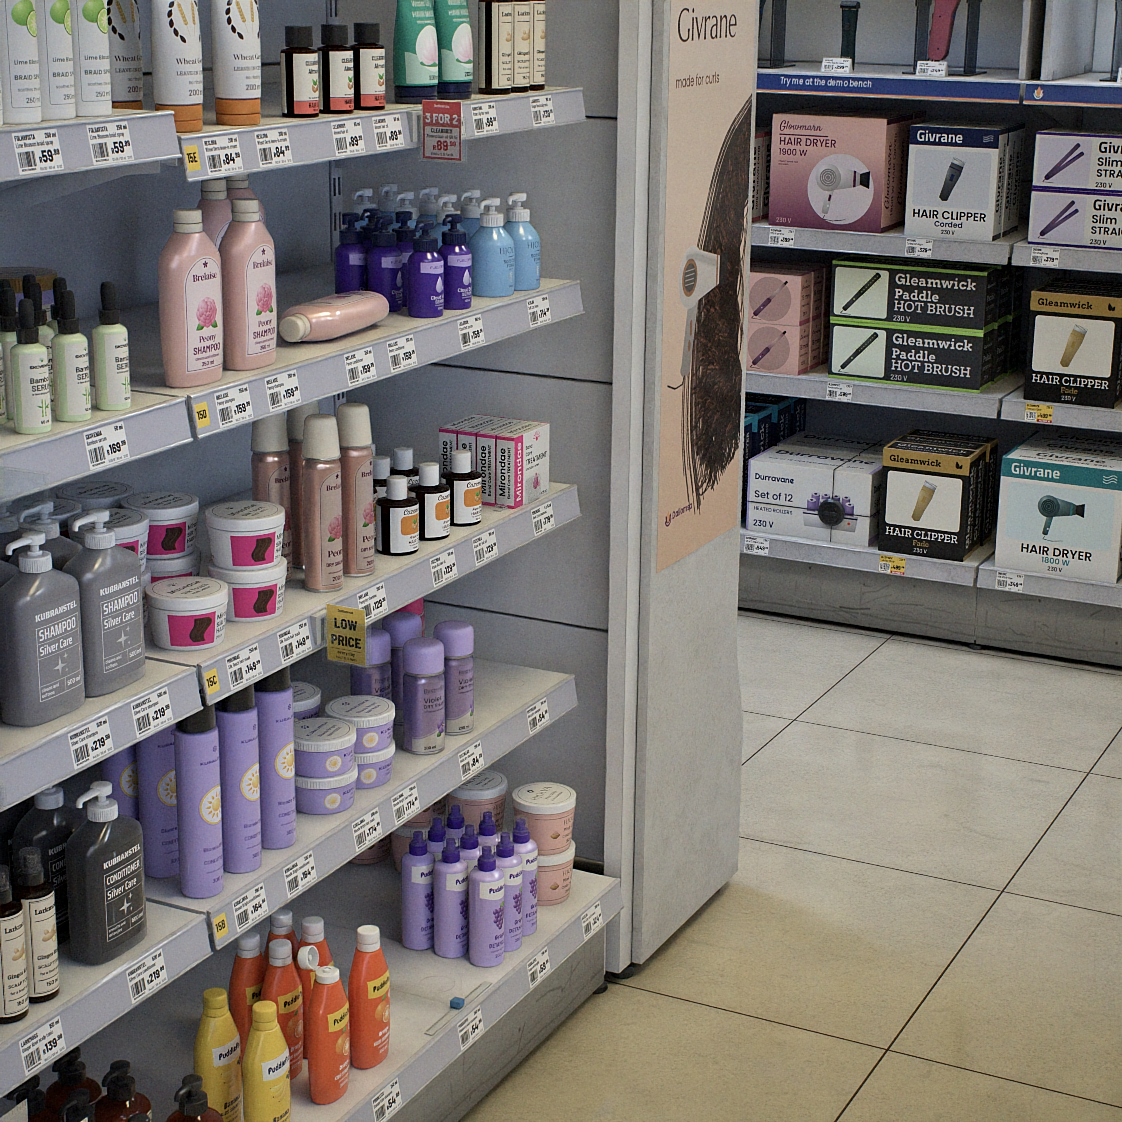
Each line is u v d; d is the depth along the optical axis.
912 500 4.768
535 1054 3.033
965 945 3.379
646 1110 2.892
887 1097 2.932
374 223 2.730
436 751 2.796
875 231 4.758
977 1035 3.102
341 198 3.098
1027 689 4.542
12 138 1.886
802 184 4.808
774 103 5.269
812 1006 3.179
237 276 2.271
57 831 2.226
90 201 2.602
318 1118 2.506
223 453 2.923
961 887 3.586
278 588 2.408
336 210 3.091
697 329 3.109
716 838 3.470
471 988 2.819
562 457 3.128
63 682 2.099
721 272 3.161
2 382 2.032
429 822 2.942
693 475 3.171
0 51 1.911
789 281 4.879
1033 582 4.666
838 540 4.893
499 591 3.235
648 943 3.266
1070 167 4.530
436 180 3.110
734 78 3.104
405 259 2.701
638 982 3.245
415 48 2.530
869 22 5.099
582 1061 3.015
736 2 3.072
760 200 4.949
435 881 2.881
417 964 2.883
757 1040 3.079
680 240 3.010
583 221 3.019
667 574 3.134
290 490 2.583
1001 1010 3.175
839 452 5.038
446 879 2.868
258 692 2.449
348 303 2.497
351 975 2.590
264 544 2.379
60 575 2.084
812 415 5.427
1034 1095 2.943
